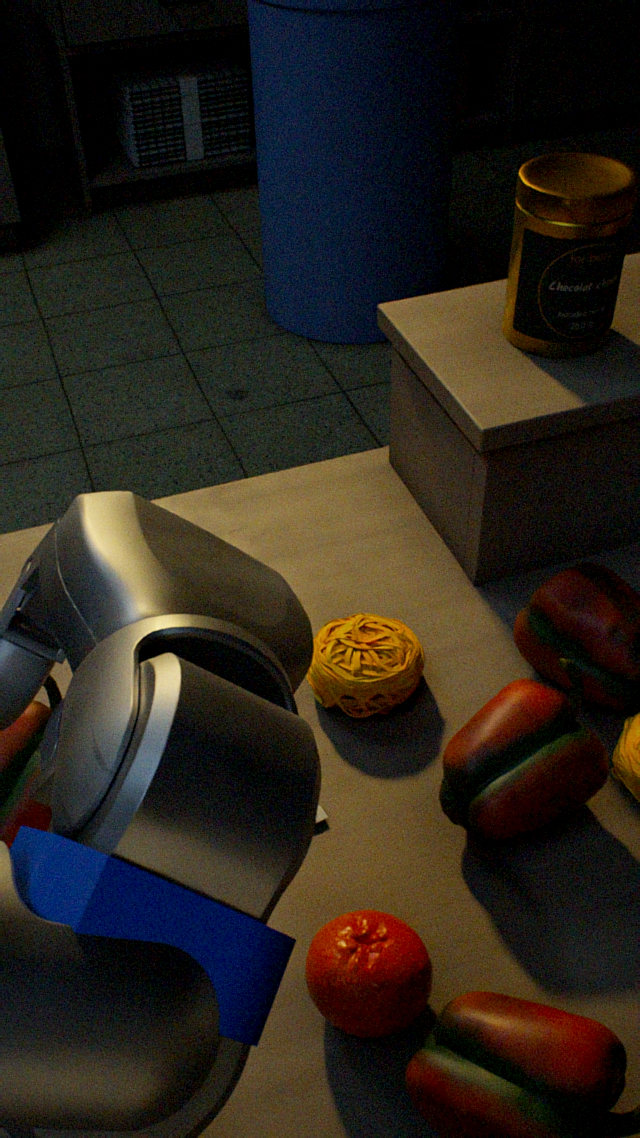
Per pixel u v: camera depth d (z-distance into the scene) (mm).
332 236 2306
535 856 571
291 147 2217
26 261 2870
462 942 535
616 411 660
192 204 3127
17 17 3042
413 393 756
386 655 635
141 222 3041
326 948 487
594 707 648
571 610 620
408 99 2128
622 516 739
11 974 188
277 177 2294
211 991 207
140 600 270
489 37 3324
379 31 2022
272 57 2126
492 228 2938
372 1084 483
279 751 222
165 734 209
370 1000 471
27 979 189
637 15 3244
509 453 662
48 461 2162
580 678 577
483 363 690
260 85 2207
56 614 289
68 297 2704
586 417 655
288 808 217
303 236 2335
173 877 209
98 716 224
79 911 199
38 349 2508
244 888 213
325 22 2016
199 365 2431
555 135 3460
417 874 565
